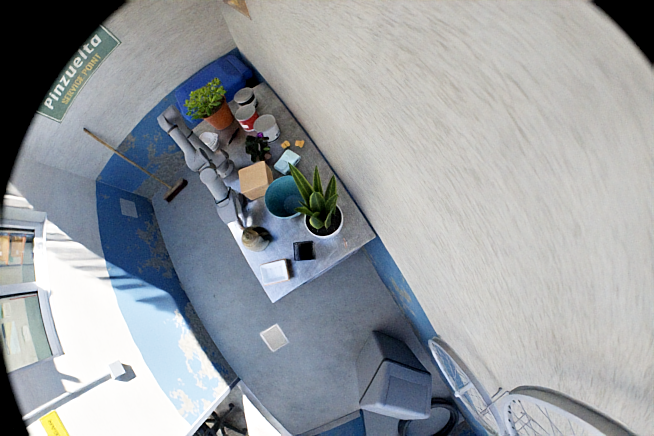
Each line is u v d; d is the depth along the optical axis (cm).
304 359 179.8
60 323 31.8
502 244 25.1
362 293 179.8
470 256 35.0
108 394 48.4
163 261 152.6
